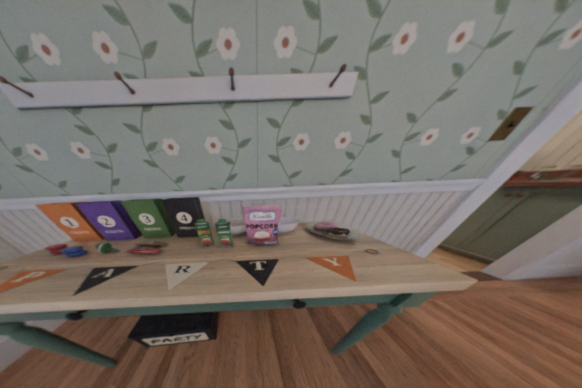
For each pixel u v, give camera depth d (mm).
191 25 395
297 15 391
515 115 544
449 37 425
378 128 557
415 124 553
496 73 475
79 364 778
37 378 727
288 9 385
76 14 378
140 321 812
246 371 721
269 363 749
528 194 1214
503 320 917
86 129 525
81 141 547
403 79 476
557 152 1356
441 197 749
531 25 417
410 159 631
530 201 1212
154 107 495
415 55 444
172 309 396
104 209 540
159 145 564
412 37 422
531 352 749
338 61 446
